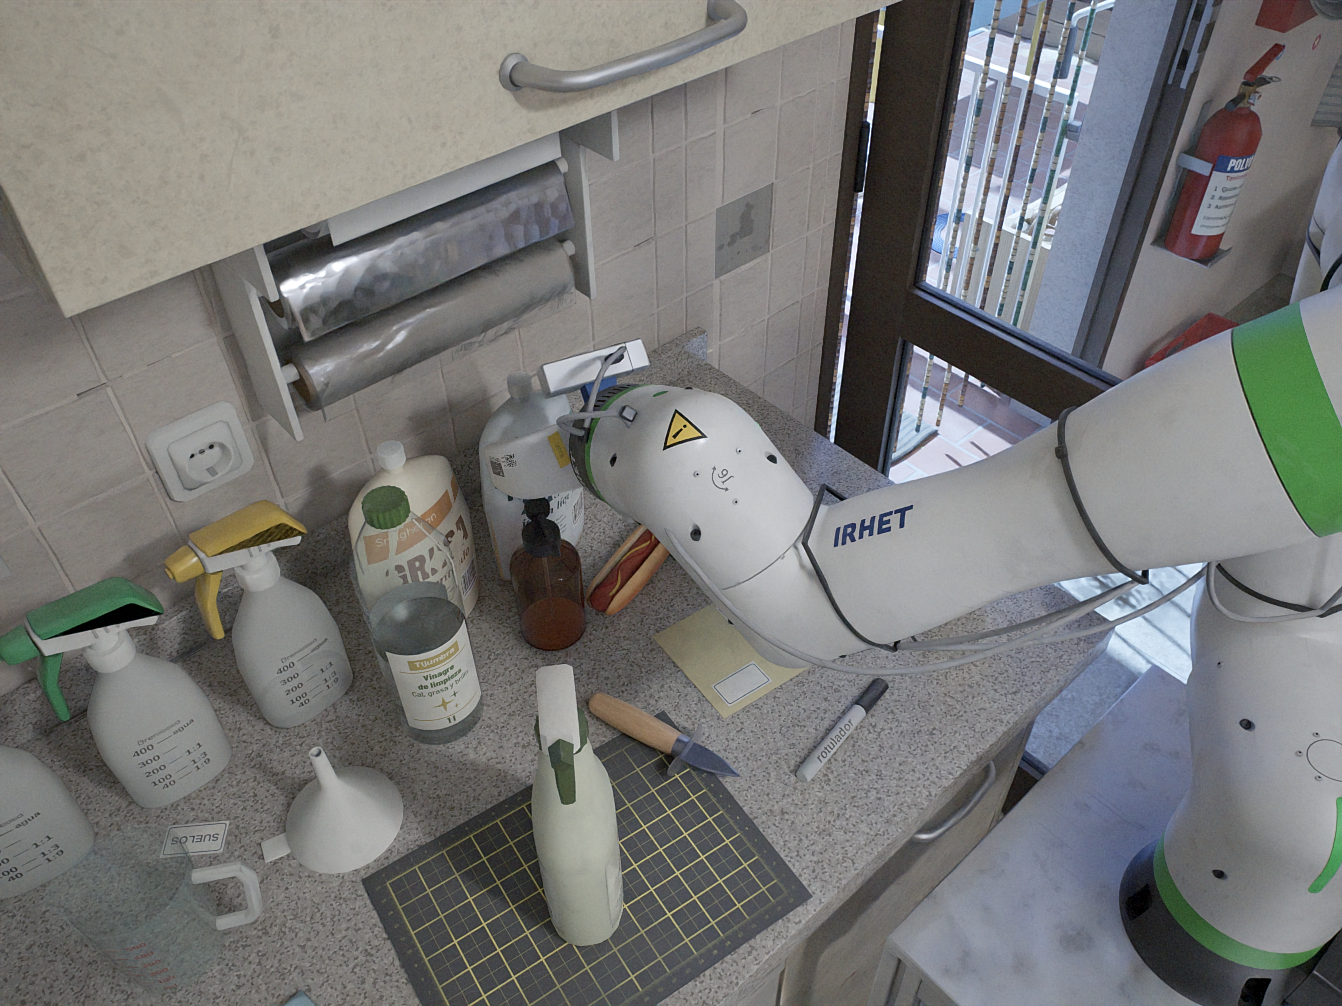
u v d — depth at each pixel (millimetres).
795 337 1547
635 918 858
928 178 1375
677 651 1054
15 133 455
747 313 1438
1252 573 831
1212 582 708
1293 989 848
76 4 445
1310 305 549
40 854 863
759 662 1043
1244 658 837
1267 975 839
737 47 713
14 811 826
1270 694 802
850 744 976
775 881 879
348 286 900
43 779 842
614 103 667
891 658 1046
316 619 947
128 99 478
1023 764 1806
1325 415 522
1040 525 627
